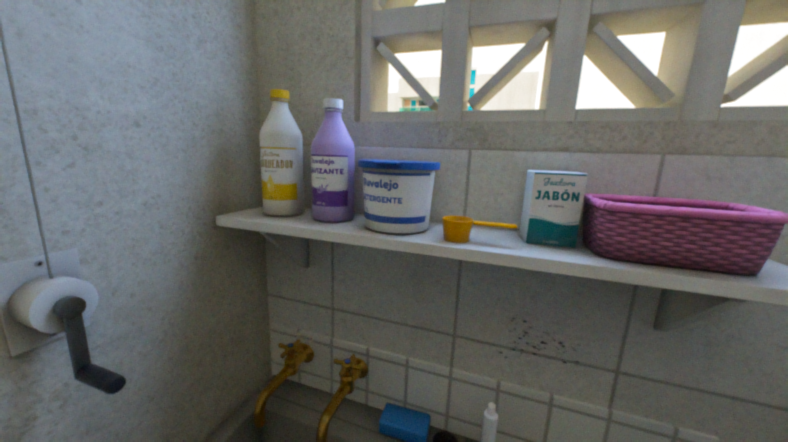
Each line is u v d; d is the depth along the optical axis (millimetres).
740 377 504
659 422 555
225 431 684
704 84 480
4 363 377
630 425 568
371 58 653
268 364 857
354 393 776
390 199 498
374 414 742
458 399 679
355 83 649
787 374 482
